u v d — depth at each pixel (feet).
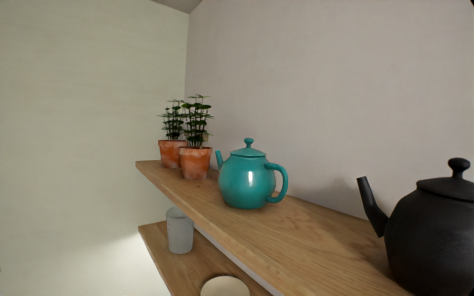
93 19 2.252
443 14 0.724
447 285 0.387
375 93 1.050
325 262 0.708
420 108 0.867
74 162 2.321
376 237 0.878
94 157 2.475
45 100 2.041
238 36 2.058
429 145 0.839
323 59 1.305
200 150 1.847
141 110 2.819
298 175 1.501
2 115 1.747
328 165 1.304
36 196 2.047
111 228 2.672
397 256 0.534
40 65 1.952
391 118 0.987
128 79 2.654
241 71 2.029
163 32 2.880
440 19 0.740
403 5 0.872
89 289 2.475
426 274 0.434
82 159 2.381
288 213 1.195
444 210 0.452
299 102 1.482
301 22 1.428
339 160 1.241
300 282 0.604
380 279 0.585
